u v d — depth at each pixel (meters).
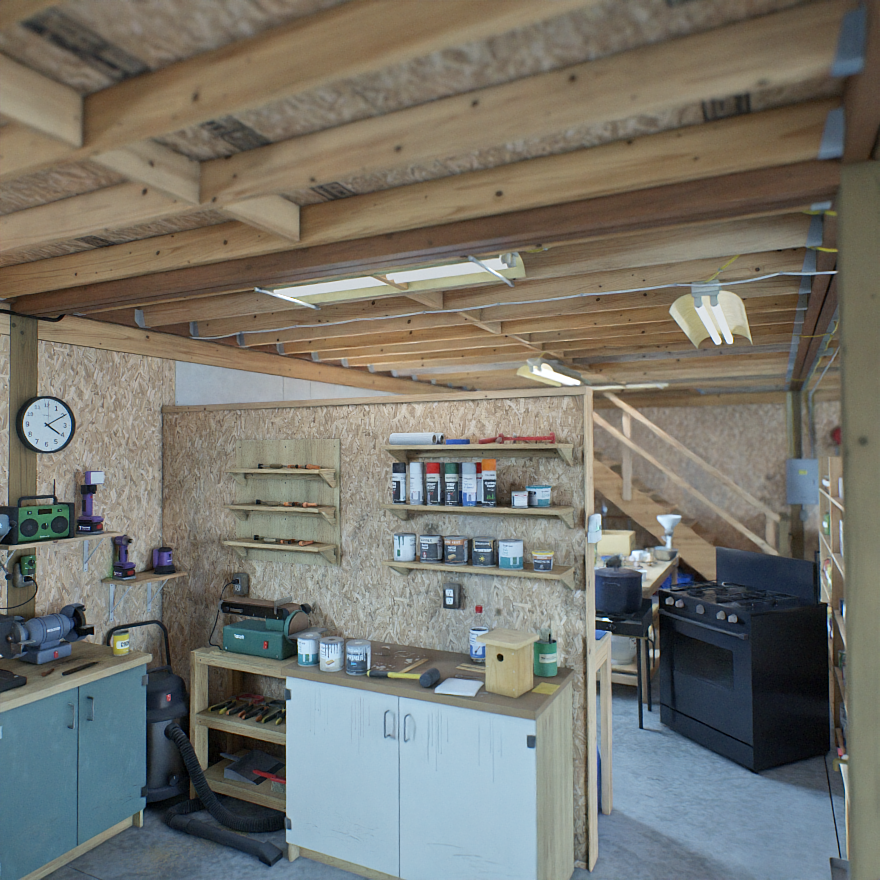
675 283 3.028
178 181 1.999
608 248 2.792
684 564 9.149
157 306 3.956
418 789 2.757
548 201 2.042
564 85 1.568
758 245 2.542
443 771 2.709
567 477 3.065
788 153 1.745
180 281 2.870
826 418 8.442
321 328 4.449
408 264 2.726
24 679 2.924
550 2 1.147
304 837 3.004
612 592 4.609
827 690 4.112
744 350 5.280
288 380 5.319
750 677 3.874
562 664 3.057
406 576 3.423
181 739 3.432
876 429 1.748
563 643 3.057
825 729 4.096
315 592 3.671
